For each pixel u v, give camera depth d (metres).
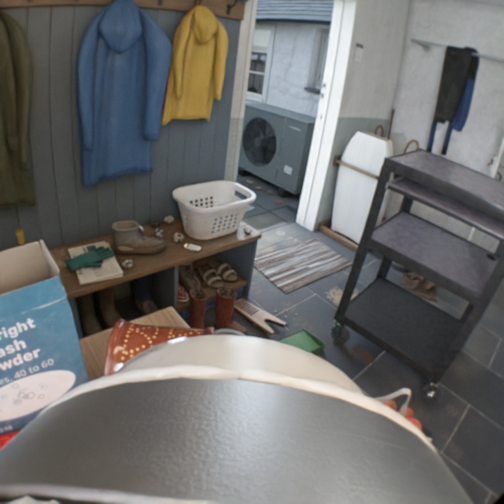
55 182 1.442
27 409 0.370
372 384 1.581
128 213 1.765
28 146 1.263
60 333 0.366
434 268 1.354
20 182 1.278
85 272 1.414
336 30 2.275
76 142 1.423
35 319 0.336
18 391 0.350
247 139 3.997
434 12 2.329
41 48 1.131
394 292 1.977
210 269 2.043
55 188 1.455
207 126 1.825
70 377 0.403
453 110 2.207
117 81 1.310
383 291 1.979
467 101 2.159
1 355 0.318
